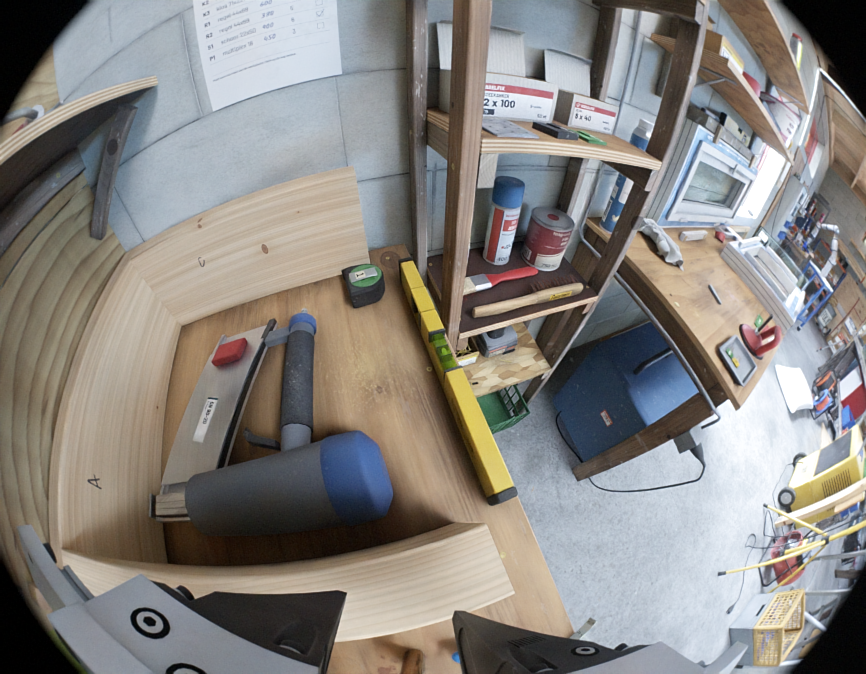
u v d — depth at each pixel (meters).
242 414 0.335
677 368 0.829
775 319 0.507
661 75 0.341
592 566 0.843
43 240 0.109
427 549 0.126
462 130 0.241
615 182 0.573
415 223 0.532
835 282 1.358
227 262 0.407
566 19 0.258
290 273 0.483
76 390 0.158
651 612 0.644
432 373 0.411
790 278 0.598
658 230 0.622
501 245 0.599
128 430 0.244
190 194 0.336
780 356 1.452
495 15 0.255
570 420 1.143
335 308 0.481
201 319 0.467
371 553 0.170
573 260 0.827
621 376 0.814
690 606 0.593
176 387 0.377
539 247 0.598
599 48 0.295
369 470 0.245
